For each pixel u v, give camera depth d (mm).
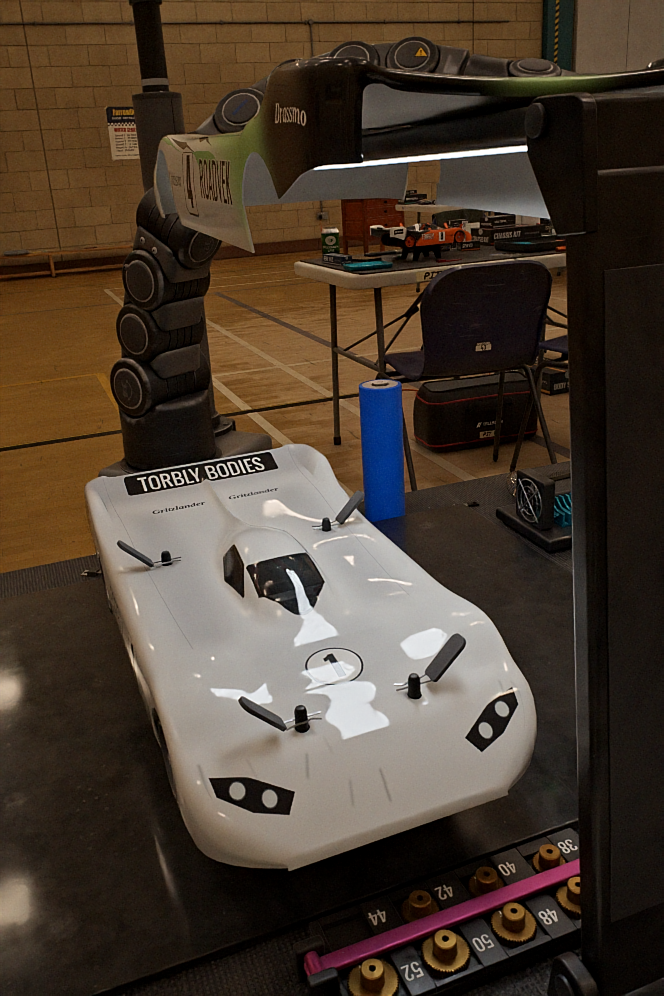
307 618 445
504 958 360
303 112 277
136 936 387
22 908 405
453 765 380
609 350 260
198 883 413
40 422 4122
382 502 821
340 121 271
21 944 386
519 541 758
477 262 2880
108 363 5355
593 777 298
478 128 300
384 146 372
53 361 5518
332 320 3302
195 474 629
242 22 10587
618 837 306
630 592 283
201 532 556
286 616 444
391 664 414
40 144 10237
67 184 10478
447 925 373
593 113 240
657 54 12686
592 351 259
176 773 362
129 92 10404
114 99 10370
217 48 10600
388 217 8952
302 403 4149
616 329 259
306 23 10852
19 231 10456
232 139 365
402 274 2787
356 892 403
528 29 11942
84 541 2726
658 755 304
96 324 6840
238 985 367
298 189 605
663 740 303
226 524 562
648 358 265
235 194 366
